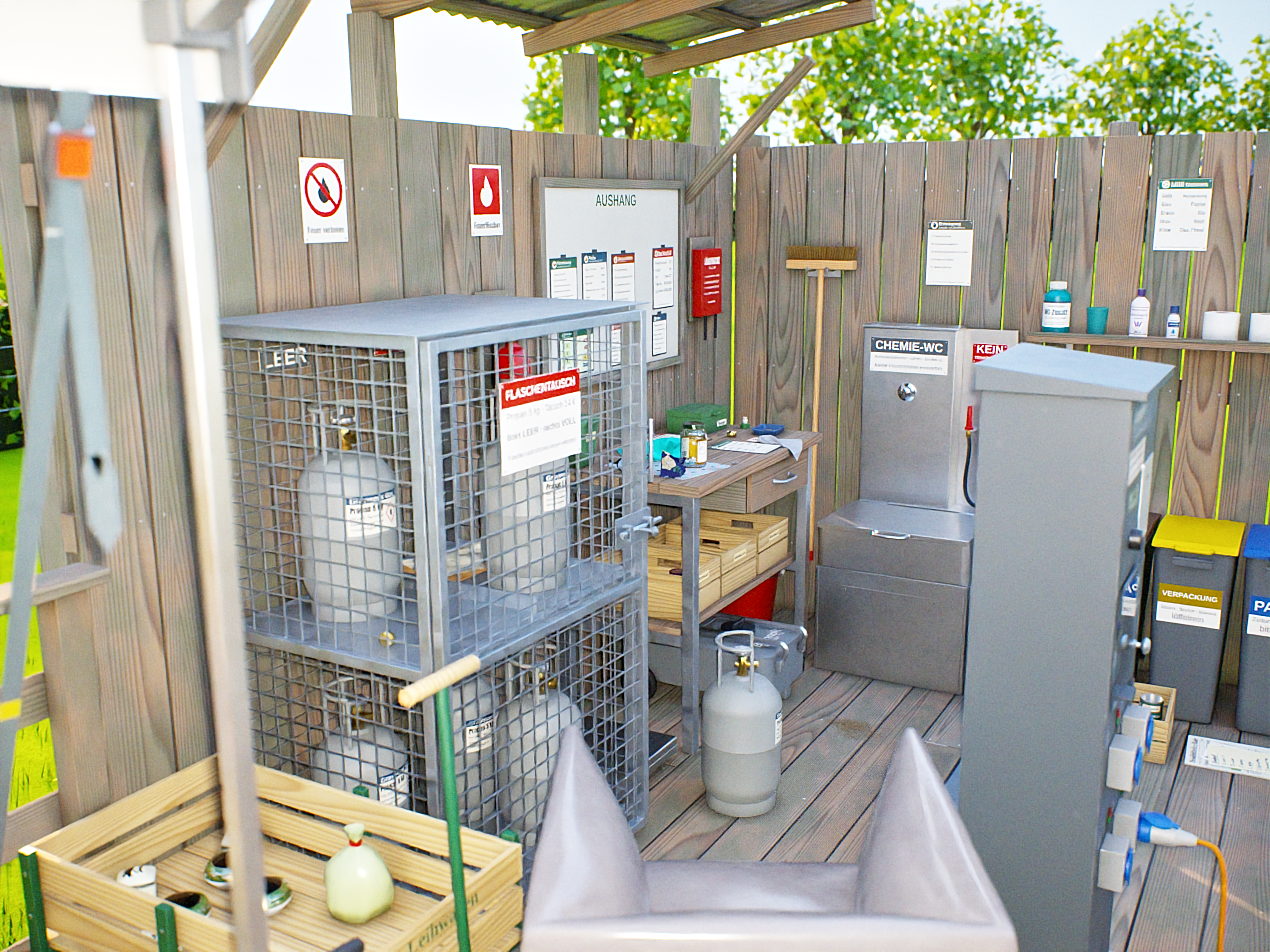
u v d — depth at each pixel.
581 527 4.176
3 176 2.365
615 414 4.297
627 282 4.234
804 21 4.190
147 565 2.616
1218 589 3.903
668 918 1.702
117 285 2.479
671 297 4.528
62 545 2.507
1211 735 3.945
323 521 2.748
